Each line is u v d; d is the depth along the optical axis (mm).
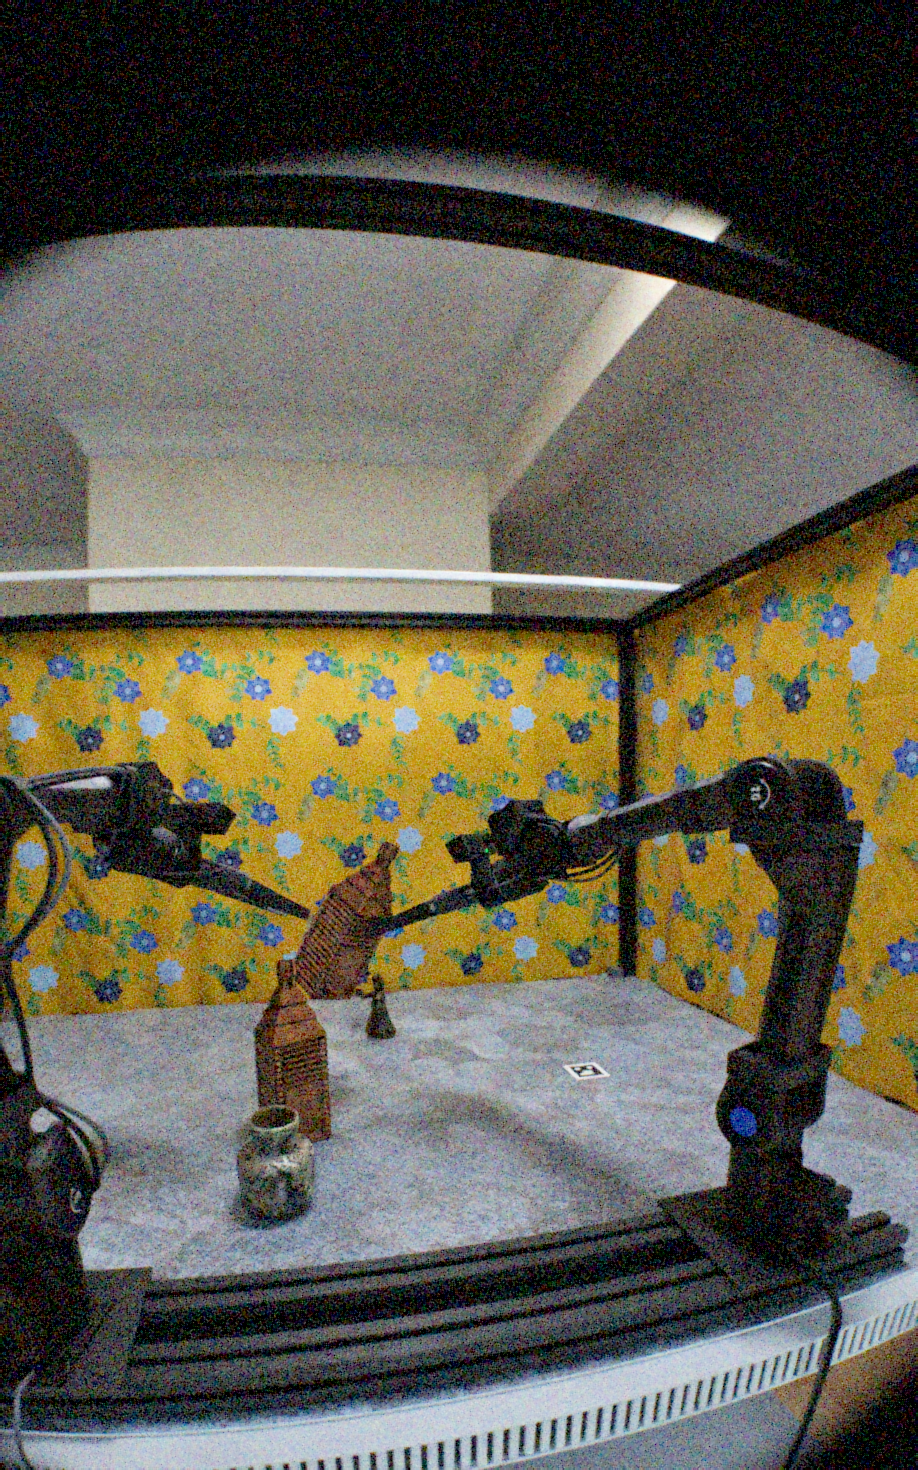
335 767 1465
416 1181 746
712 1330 488
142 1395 415
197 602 2160
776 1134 501
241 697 1415
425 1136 852
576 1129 854
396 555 2273
